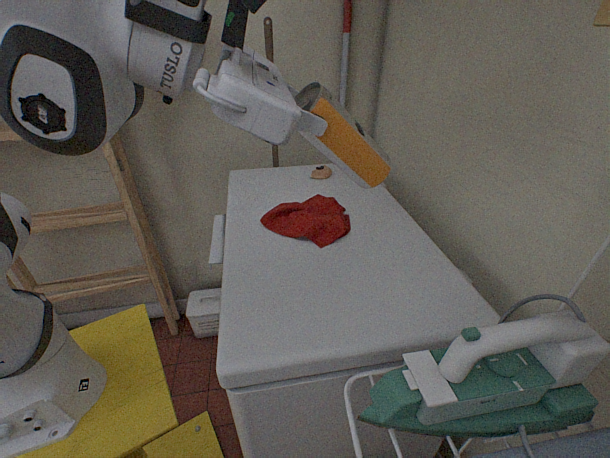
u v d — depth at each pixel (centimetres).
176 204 132.8
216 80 27.8
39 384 50.1
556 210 53.7
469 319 54.9
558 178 52.8
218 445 113.3
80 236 133.2
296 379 52.6
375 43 112.1
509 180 63.0
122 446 52.2
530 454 34.6
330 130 36.2
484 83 67.0
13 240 43.3
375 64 115.9
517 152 60.4
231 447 113.9
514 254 63.6
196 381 135.0
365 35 110.1
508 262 65.4
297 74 113.2
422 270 65.8
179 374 137.7
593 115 46.5
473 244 75.6
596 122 46.2
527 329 34.0
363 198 92.9
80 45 26.0
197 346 149.6
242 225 80.7
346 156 39.1
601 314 48.1
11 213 45.8
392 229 78.9
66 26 25.0
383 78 115.5
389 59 109.3
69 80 26.1
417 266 66.9
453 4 74.2
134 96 37.7
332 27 107.1
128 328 72.4
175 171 125.0
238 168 128.8
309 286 61.9
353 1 104.0
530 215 58.9
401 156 107.6
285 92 30.7
